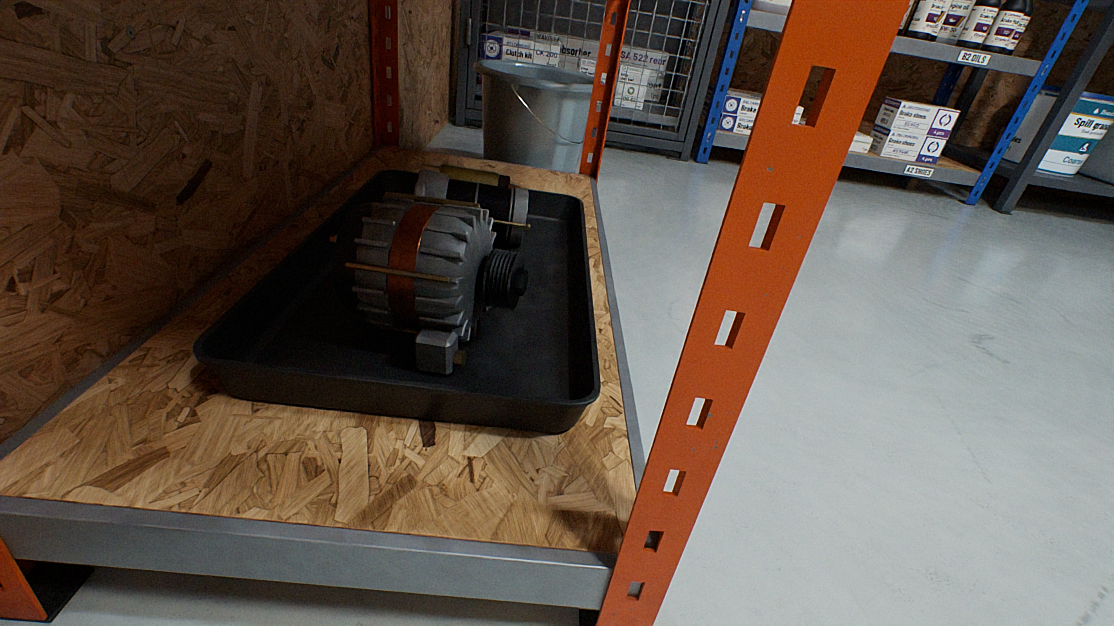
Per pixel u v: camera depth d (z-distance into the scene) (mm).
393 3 967
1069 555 561
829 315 973
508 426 430
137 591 393
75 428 373
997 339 993
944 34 1851
